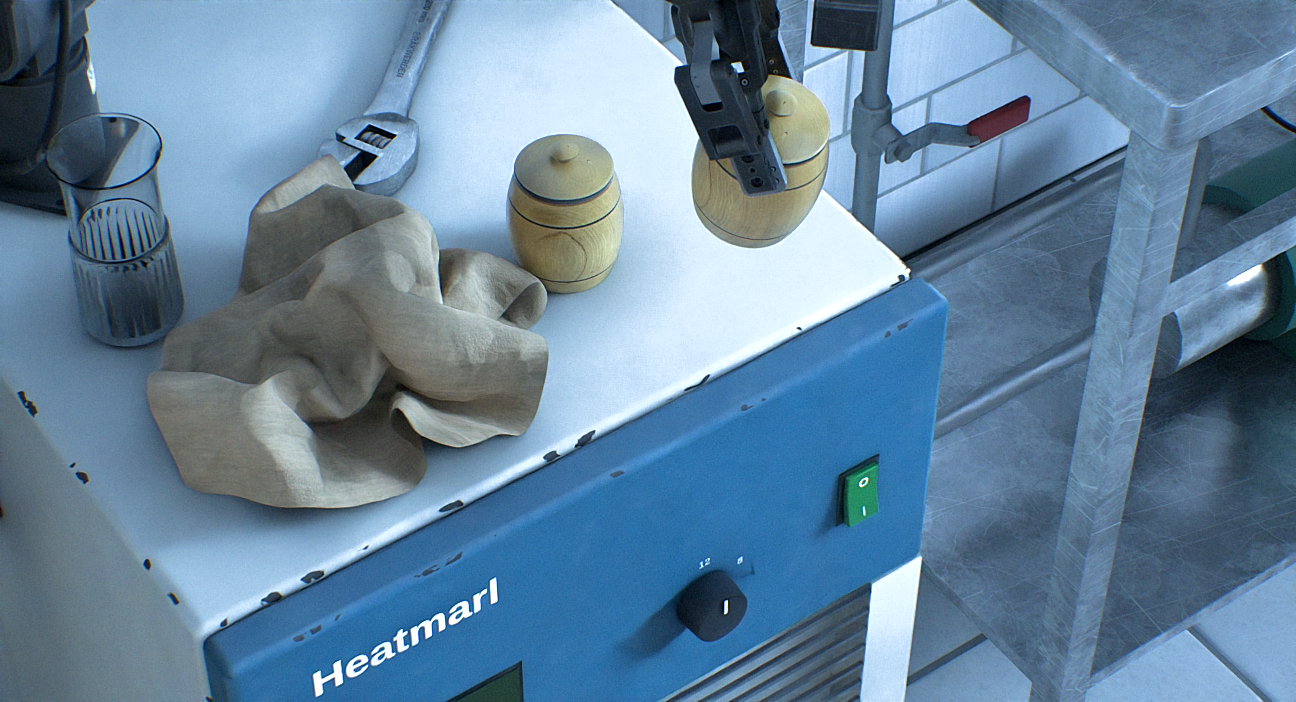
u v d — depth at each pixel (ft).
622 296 4.891
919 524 5.323
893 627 5.520
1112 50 5.299
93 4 5.473
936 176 8.334
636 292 4.899
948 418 6.766
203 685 4.447
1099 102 5.366
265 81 5.307
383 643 4.472
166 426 4.474
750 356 4.800
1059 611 6.408
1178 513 7.001
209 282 4.906
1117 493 6.097
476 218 5.034
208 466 4.489
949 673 7.351
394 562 4.444
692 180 4.367
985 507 7.009
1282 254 7.024
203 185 5.091
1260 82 5.304
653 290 4.903
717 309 4.870
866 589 5.368
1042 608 6.773
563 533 4.596
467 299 4.732
